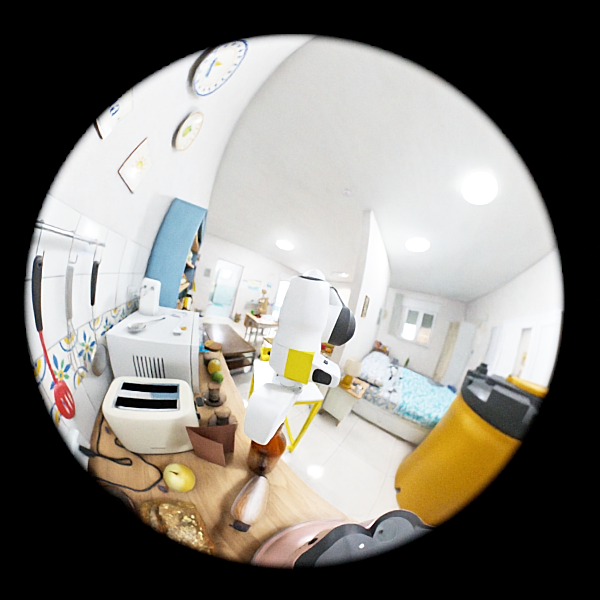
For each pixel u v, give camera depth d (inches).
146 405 5.01
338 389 45.42
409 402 33.83
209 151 17.76
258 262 182.42
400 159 17.38
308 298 7.31
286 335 7.32
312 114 12.41
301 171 37.36
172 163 8.97
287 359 6.79
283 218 78.47
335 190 43.65
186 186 20.63
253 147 26.51
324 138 20.43
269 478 5.75
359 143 18.58
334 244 97.51
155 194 10.40
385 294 100.00
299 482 5.62
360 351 71.89
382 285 81.45
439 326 98.16
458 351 59.48
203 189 37.14
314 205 58.33
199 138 9.48
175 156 8.22
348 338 10.01
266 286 200.39
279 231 99.49
